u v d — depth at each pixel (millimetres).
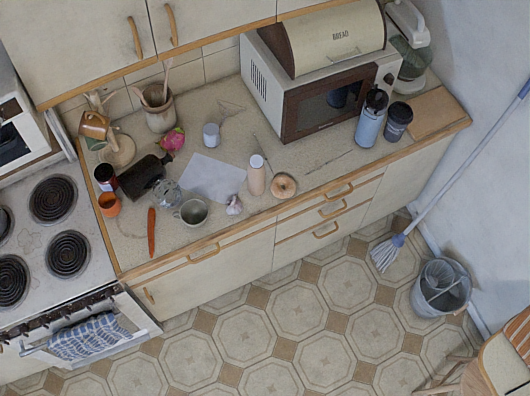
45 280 1399
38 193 1553
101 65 1056
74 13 888
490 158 1708
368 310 2271
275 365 2138
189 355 2154
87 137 1463
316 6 1230
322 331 2221
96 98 1335
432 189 2225
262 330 2222
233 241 1670
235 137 1654
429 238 2401
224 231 1481
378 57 1490
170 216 1504
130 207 1517
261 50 1491
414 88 1746
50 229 1488
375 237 2465
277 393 2071
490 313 2069
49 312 1368
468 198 1957
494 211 1802
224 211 1515
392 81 1528
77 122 1592
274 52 1461
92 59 1025
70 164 1614
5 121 945
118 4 931
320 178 1578
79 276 1411
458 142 1878
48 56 945
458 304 2103
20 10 802
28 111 968
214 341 2191
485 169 1766
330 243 2278
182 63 1618
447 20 1607
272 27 1386
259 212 1515
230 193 1546
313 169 1595
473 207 1943
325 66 1447
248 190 1539
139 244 1454
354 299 2300
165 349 2164
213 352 2164
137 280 1561
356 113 1671
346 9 1378
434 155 1954
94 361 1943
